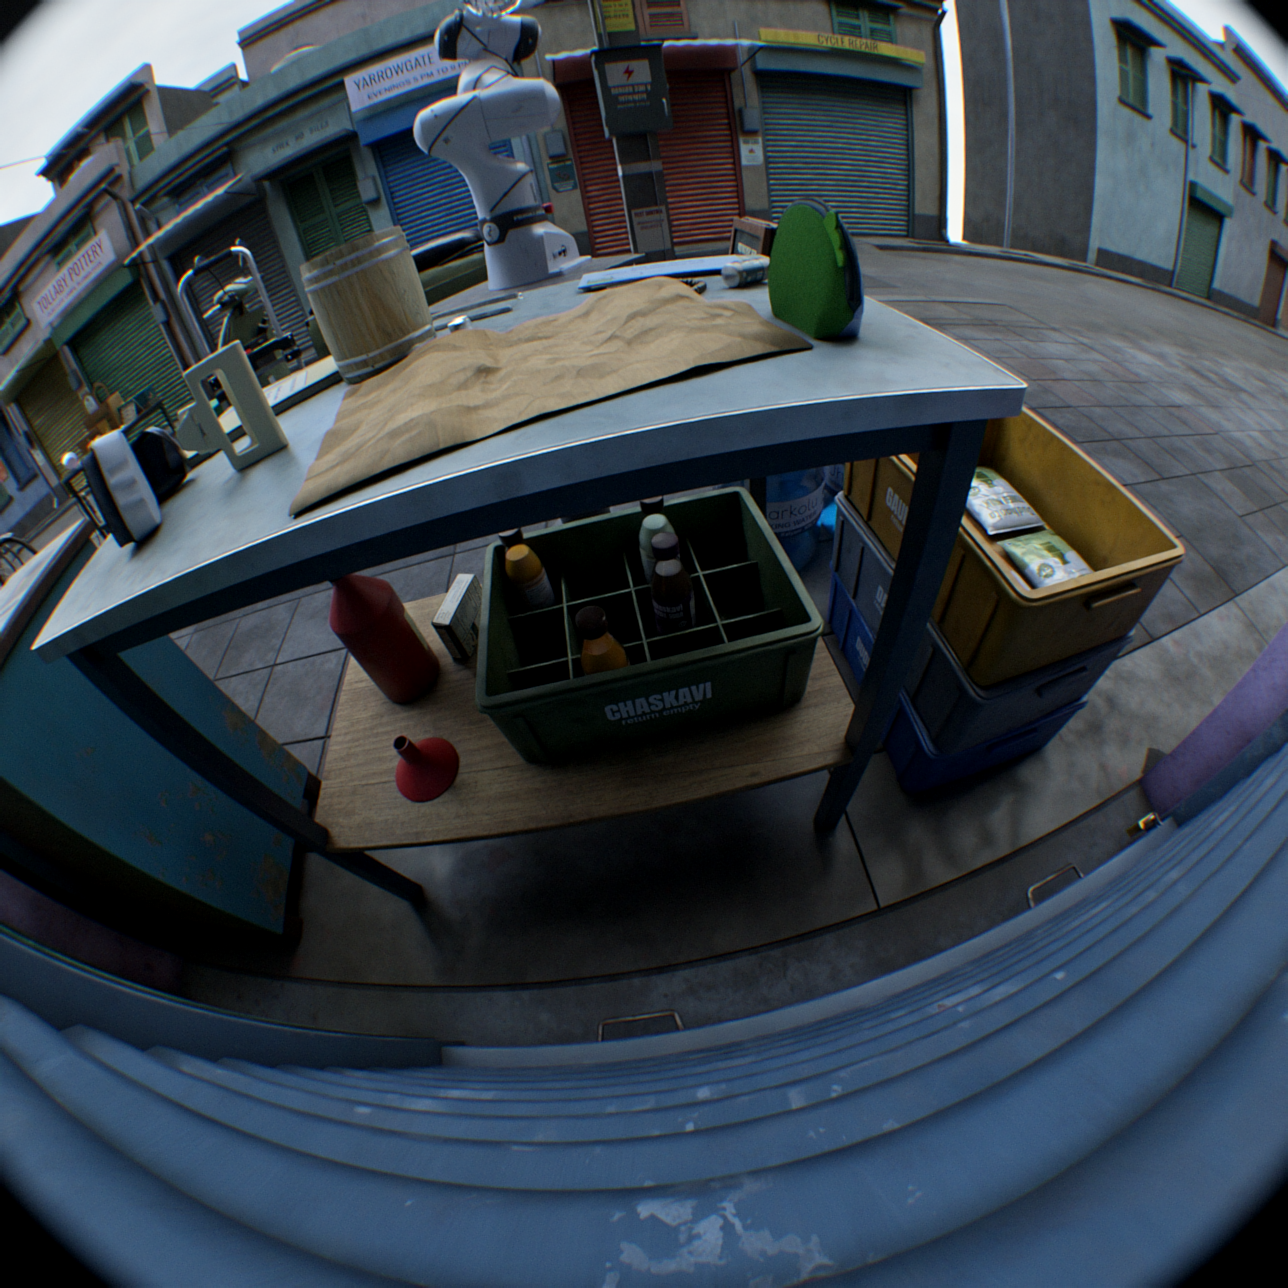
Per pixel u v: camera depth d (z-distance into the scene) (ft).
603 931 2.422
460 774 2.149
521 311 1.629
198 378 0.900
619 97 4.607
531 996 2.195
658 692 1.903
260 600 0.983
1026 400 5.811
